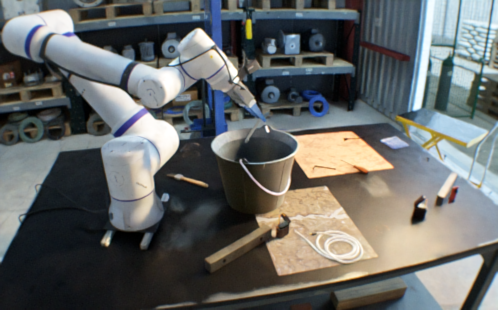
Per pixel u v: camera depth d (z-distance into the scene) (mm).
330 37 5103
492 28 8104
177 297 979
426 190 1447
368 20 4989
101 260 1113
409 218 1277
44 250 1147
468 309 1395
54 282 1015
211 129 3713
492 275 1288
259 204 1306
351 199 1409
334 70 4707
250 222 1294
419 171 1598
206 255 1139
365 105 5291
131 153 1114
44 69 4566
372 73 5082
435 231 1198
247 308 1758
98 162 1744
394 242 1161
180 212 1356
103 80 1068
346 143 1886
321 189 1481
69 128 4425
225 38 4857
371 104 5228
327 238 1197
